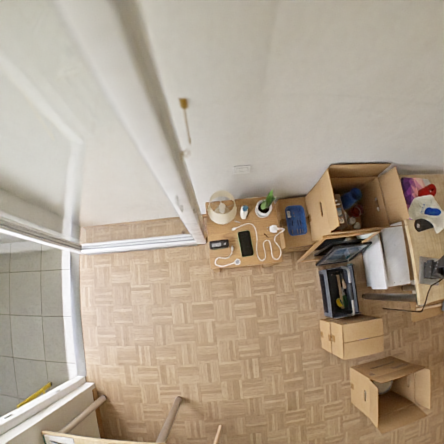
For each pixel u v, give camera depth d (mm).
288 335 1839
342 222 1476
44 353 1800
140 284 1934
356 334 1452
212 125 886
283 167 1287
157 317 1879
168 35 498
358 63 599
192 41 524
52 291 1919
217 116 836
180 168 824
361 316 1668
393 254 1658
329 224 1335
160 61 573
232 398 1736
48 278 1943
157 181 817
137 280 1941
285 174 1377
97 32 270
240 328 1857
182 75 633
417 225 1246
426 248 1248
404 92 704
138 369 1788
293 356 1802
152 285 1932
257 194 1662
